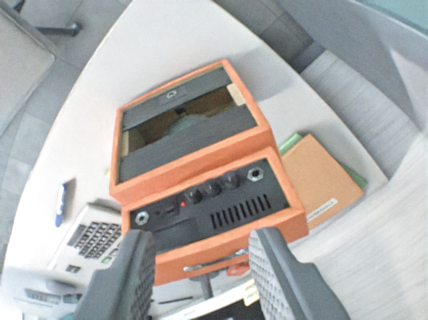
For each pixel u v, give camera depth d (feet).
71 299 2.604
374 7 1.051
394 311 1.603
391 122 2.341
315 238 2.552
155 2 0.868
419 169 1.956
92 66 0.995
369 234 2.130
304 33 3.503
